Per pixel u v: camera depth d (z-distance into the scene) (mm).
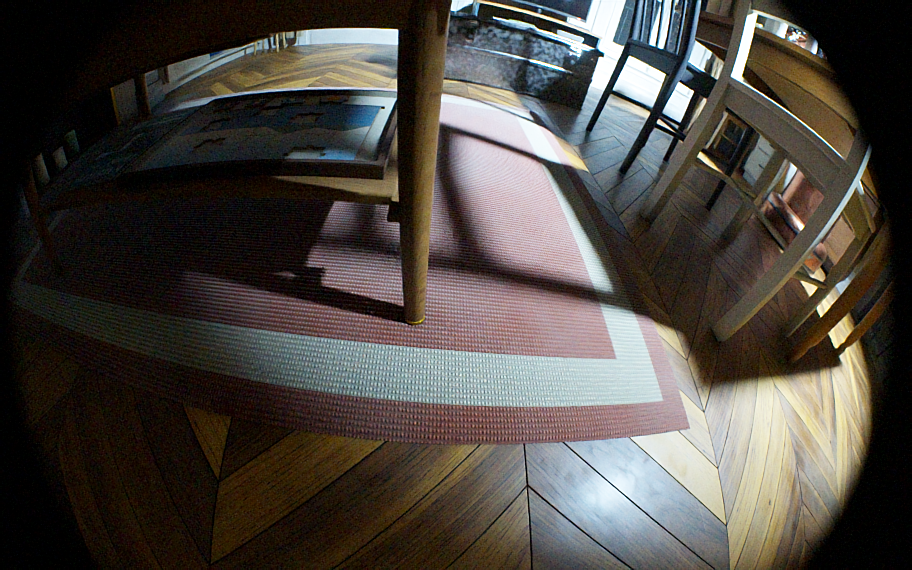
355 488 281
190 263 406
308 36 1880
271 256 444
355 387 346
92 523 134
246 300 388
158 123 417
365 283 441
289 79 1110
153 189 285
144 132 390
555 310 468
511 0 1599
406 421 332
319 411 320
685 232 758
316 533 243
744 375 458
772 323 597
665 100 686
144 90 419
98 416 226
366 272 454
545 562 253
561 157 853
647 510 294
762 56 446
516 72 1252
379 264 467
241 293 393
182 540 188
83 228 399
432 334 407
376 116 449
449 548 256
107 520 151
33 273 281
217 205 500
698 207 931
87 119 681
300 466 282
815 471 310
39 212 209
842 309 338
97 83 126
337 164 322
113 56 114
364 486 284
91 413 222
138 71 153
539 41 1119
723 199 1139
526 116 1064
